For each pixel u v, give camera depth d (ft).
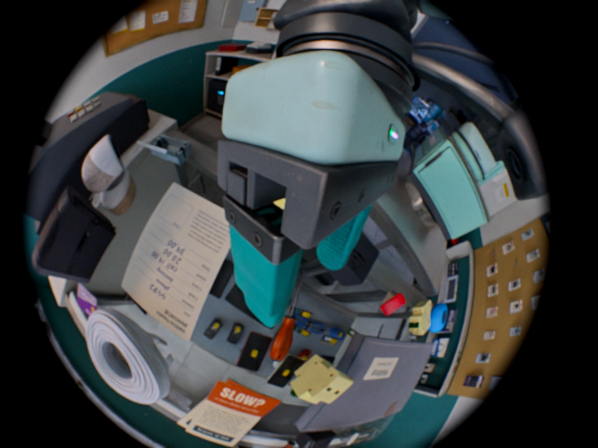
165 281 0.619
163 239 0.683
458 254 3.498
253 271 0.221
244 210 0.182
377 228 5.223
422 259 1.093
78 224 0.244
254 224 0.170
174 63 1.881
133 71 1.028
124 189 0.540
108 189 0.460
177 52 1.605
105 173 0.353
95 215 0.387
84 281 0.314
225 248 0.768
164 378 0.325
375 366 0.606
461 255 3.402
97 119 0.291
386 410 0.431
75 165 0.268
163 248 0.669
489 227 2.291
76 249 0.250
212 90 3.881
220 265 0.734
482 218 0.598
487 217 0.542
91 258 0.371
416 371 0.619
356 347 0.666
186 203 0.781
